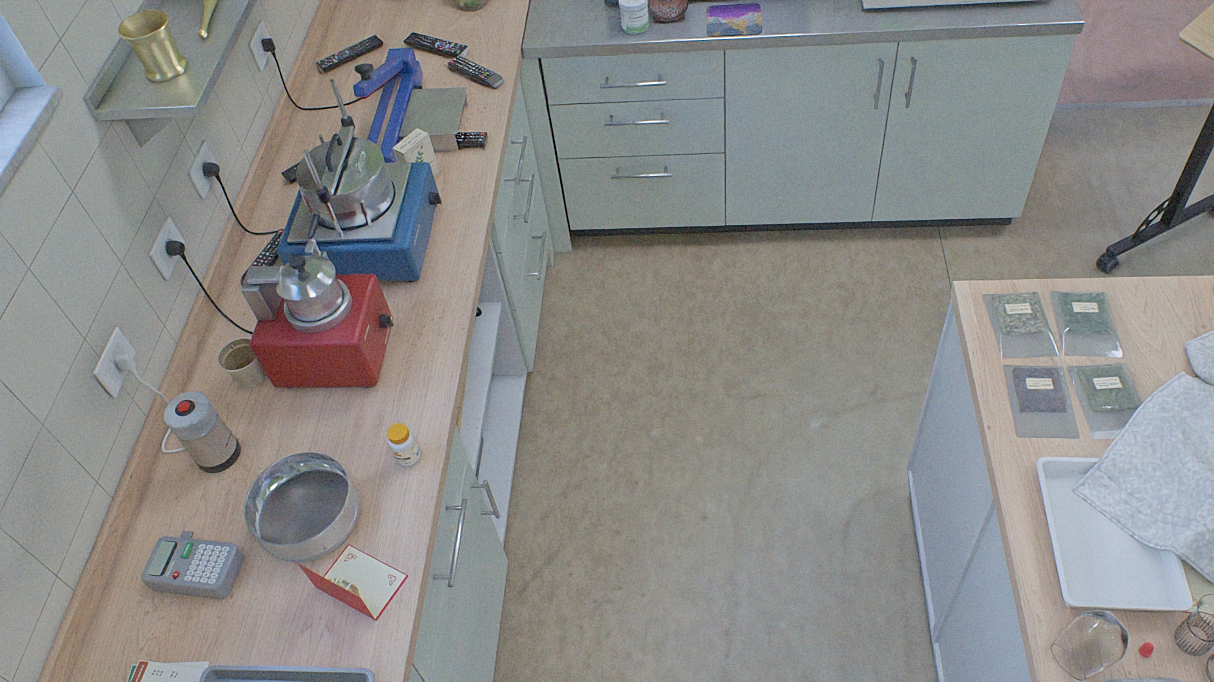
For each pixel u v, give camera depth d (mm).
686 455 3029
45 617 1789
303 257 2005
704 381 3197
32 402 1765
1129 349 2055
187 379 2249
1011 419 1977
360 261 2308
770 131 3146
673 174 3309
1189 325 2078
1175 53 3996
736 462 2997
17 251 1733
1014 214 3361
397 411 2136
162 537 1942
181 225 2272
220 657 1820
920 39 2832
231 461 2081
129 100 1951
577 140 3219
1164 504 1779
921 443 2648
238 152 2551
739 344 3277
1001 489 1883
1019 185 3260
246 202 2549
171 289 2227
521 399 3074
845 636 2630
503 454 2954
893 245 3487
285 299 2014
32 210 1773
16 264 1730
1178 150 3648
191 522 2009
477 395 2658
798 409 3095
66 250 1865
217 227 2438
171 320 2225
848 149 3184
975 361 2073
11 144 1709
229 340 2312
